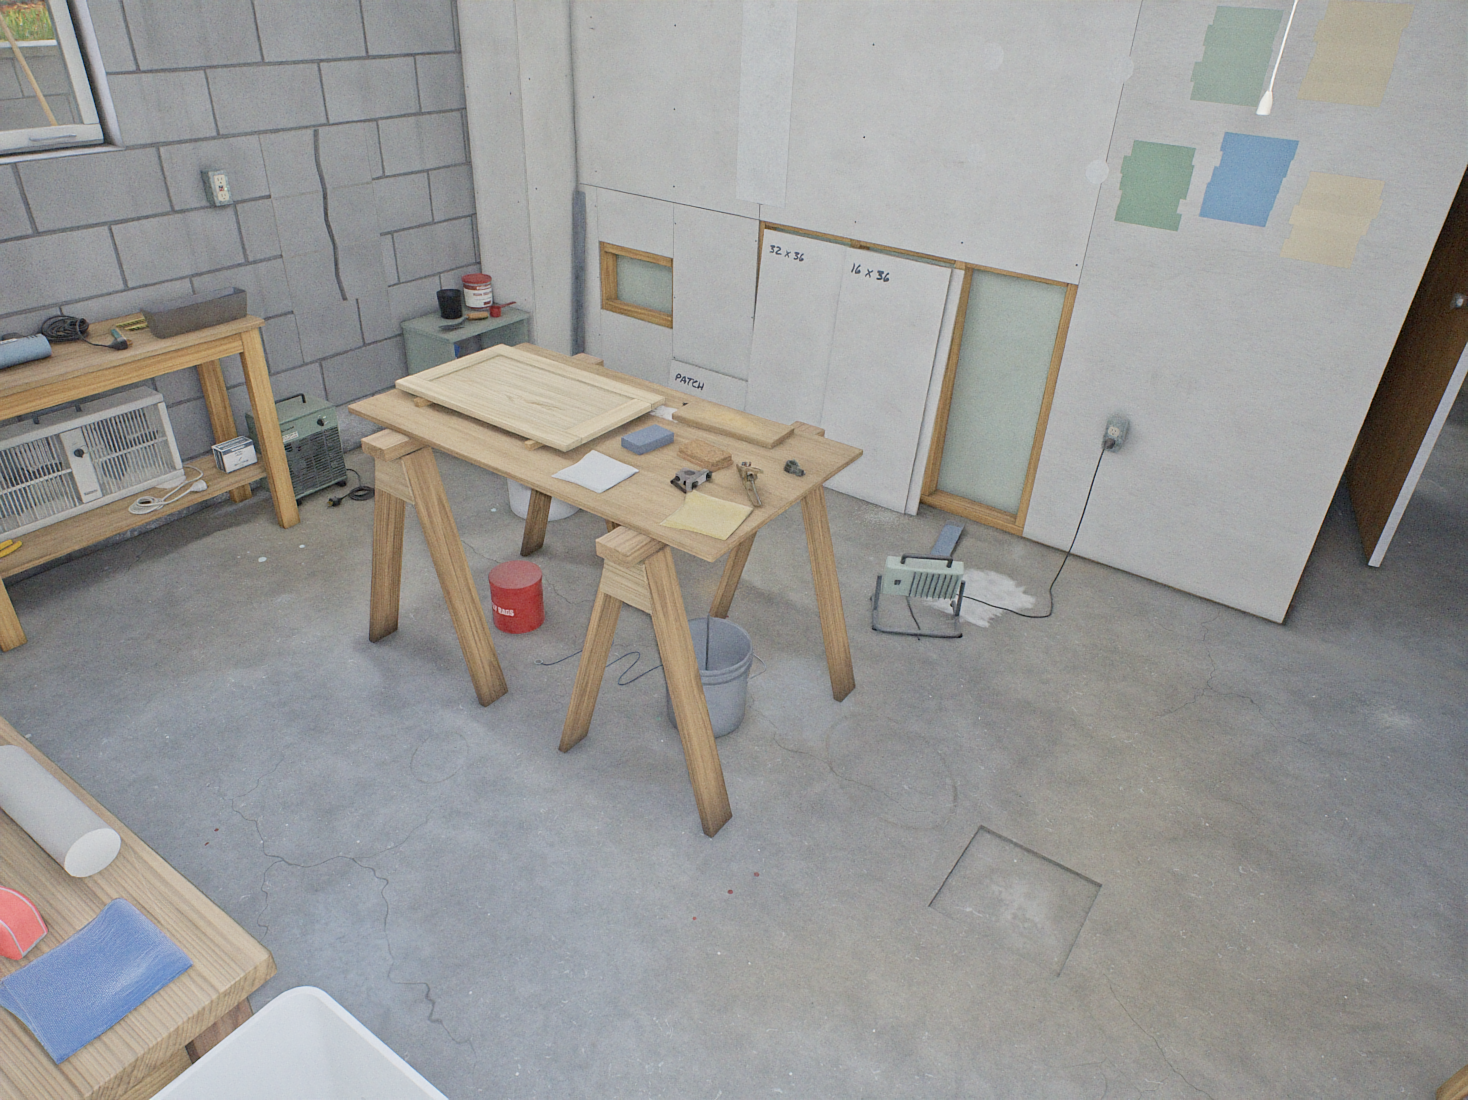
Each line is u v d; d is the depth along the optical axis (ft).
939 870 7.497
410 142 12.324
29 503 10.055
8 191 9.037
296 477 12.190
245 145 10.665
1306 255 8.967
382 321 12.850
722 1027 6.336
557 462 7.604
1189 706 9.286
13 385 8.567
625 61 12.305
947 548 11.463
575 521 11.769
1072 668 9.712
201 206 10.499
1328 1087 6.160
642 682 9.259
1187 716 9.160
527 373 8.862
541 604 9.880
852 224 11.435
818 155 11.326
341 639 9.631
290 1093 3.504
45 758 4.261
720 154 12.067
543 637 9.791
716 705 8.434
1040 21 9.437
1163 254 9.655
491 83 12.419
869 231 11.348
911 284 11.243
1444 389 10.476
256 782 7.981
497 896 7.129
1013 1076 6.137
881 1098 5.985
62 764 8.063
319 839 7.508
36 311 9.549
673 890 7.238
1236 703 9.352
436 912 6.992
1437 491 13.410
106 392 10.320
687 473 7.433
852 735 8.750
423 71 12.145
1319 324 9.133
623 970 6.658
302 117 11.083
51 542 9.593
